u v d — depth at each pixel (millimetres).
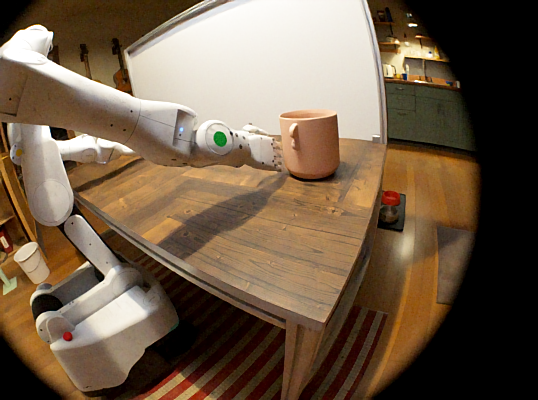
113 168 1073
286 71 853
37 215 536
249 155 489
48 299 644
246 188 588
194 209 542
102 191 795
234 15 861
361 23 553
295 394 410
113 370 587
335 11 591
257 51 890
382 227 1297
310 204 460
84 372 542
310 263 315
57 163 571
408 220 1259
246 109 1070
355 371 567
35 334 901
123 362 611
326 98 796
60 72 239
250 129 547
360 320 784
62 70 246
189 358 822
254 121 1071
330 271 290
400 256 1024
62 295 734
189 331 847
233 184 625
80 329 601
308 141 505
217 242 413
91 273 837
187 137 403
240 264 349
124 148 974
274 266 329
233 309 1055
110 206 654
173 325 742
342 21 597
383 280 935
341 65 692
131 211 595
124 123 318
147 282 890
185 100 1310
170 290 1248
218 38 977
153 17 2847
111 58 2573
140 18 2701
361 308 840
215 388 666
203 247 407
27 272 1304
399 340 595
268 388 626
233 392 637
